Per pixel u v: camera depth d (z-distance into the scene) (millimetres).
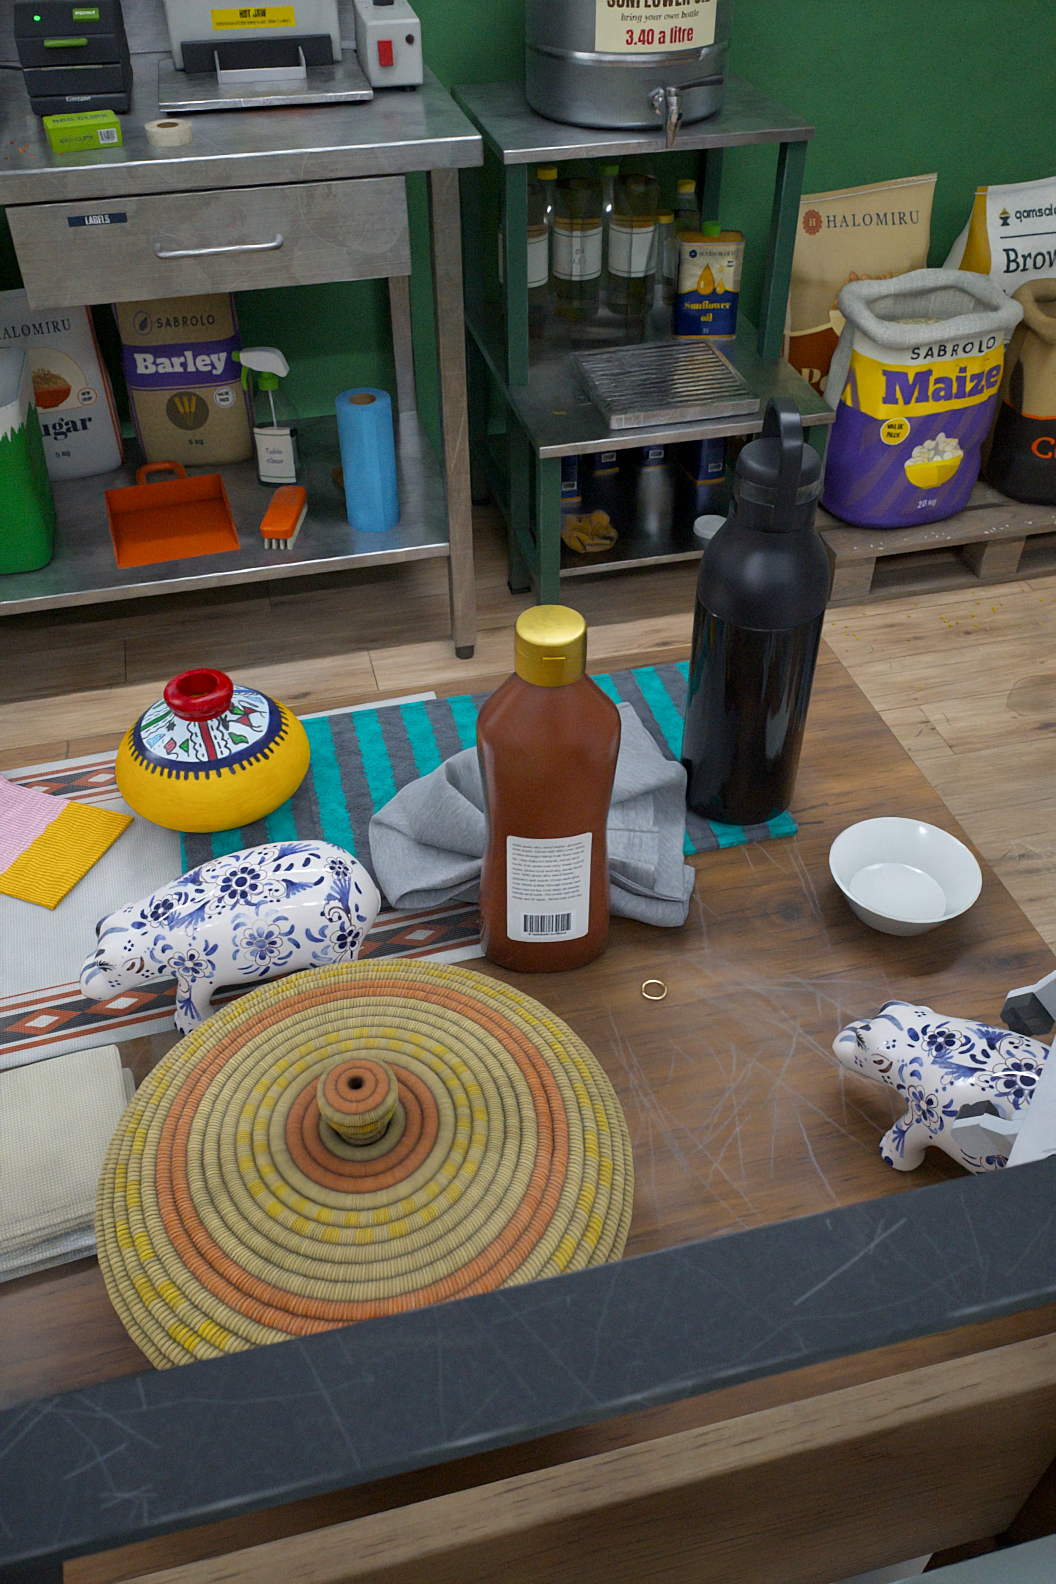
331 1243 497
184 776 761
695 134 2022
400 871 749
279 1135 528
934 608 2461
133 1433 204
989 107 2518
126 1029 695
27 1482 199
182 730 771
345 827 807
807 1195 620
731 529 695
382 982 600
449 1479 525
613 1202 529
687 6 1930
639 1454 408
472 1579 409
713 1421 542
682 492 2474
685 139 2016
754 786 778
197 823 767
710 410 2114
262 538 2199
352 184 1747
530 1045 573
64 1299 583
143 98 1891
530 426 2111
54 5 1766
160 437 2338
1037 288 2400
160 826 815
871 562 2410
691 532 2363
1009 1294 221
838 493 2410
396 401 2548
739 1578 479
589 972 725
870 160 2529
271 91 1840
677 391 2153
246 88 1853
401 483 2341
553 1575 426
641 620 2435
